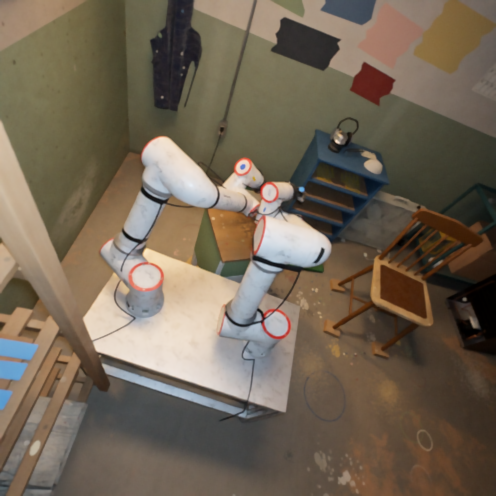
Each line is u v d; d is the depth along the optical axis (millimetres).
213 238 1396
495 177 2243
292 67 1758
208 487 1316
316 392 1722
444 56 1641
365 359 1957
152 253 1299
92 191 1841
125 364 1489
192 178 813
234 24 1613
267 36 1643
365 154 2016
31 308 1482
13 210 348
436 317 2400
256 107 1975
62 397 894
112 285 1160
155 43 1647
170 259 1310
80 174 1613
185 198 834
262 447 1473
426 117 1924
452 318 2415
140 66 1834
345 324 2068
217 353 1140
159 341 1097
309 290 2139
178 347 1106
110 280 1169
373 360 1973
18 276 486
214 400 1400
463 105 1843
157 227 2029
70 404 1140
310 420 1621
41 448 816
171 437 1378
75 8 1172
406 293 1745
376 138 2075
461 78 1722
